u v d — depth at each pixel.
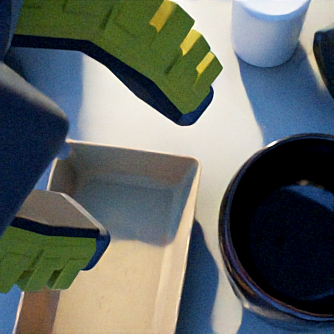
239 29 0.427
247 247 0.386
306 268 0.384
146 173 0.421
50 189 0.400
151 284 0.401
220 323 0.391
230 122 0.443
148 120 0.448
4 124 0.056
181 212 0.410
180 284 0.370
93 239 0.153
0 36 0.080
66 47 0.107
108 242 0.156
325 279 0.379
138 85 0.131
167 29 0.123
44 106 0.061
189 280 0.402
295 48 0.449
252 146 0.435
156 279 0.402
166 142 0.440
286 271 0.383
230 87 0.454
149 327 0.390
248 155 0.433
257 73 0.457
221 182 0.427
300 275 0.382
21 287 0.140
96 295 0.400
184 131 0.443
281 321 0.320
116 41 0.114
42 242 0.135
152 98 0.139
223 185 0.426
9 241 0.125
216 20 0.477
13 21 0.090
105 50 0.116
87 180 0.430
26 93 0.058
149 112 0.450
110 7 0.107
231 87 0.454
